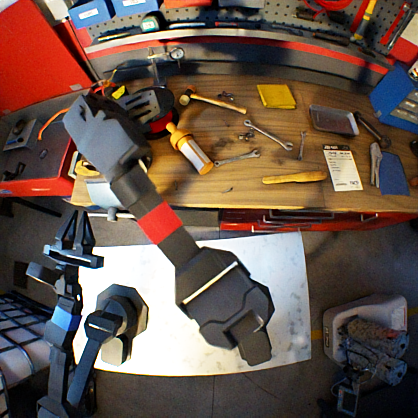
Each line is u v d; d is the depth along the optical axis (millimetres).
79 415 272
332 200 654
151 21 504
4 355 569
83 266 335
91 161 207
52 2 360
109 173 207
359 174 676
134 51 714
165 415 1167
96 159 205
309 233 1511
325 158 698
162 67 793
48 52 554
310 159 698
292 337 566
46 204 1688
